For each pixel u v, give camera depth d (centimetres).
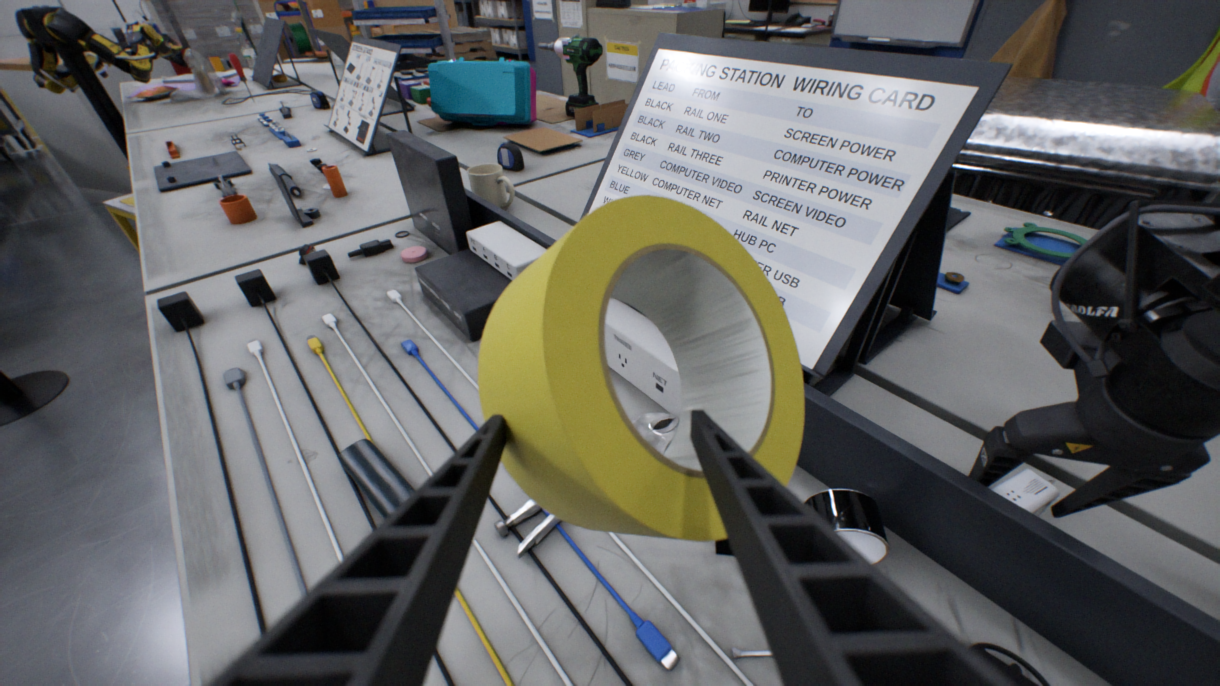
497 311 16.7
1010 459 39.1
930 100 46.3
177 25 411.7
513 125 173.8
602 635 40.6
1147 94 138.2
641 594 43.2
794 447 17.9
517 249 77.1
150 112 207.8
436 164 80.1
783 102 56.0
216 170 138.4
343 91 167.4
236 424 61.0
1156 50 160.9
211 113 203.0
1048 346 38.9
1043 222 100.0
